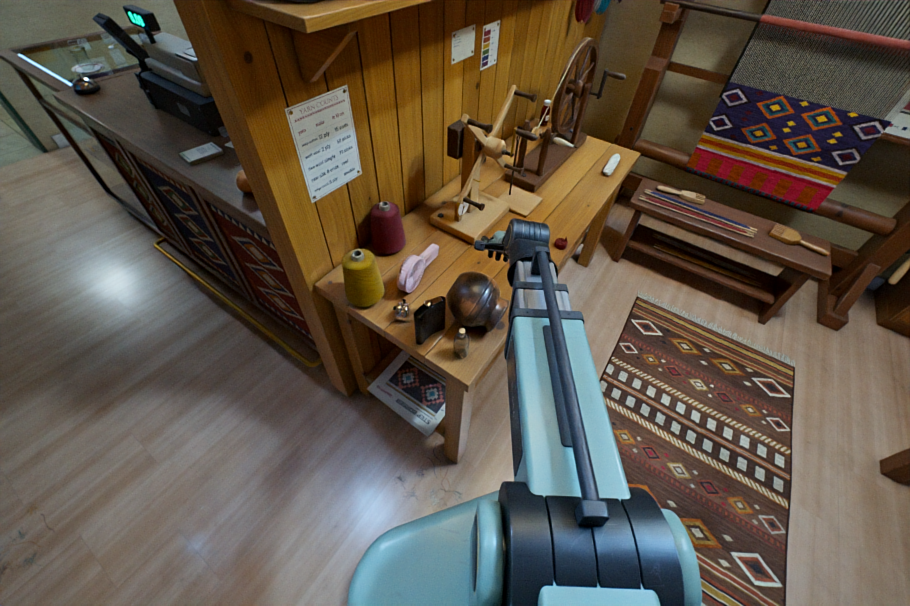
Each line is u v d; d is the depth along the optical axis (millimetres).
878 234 1896
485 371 1564
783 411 1723
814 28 1565
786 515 1436
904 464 1483
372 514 1372
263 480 1427
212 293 2011
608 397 1723
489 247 762
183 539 1293
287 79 816
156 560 1252
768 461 1568
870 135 1697
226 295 2007
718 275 2094
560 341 440
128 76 1677
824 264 1782
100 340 1788
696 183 2516
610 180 1642
